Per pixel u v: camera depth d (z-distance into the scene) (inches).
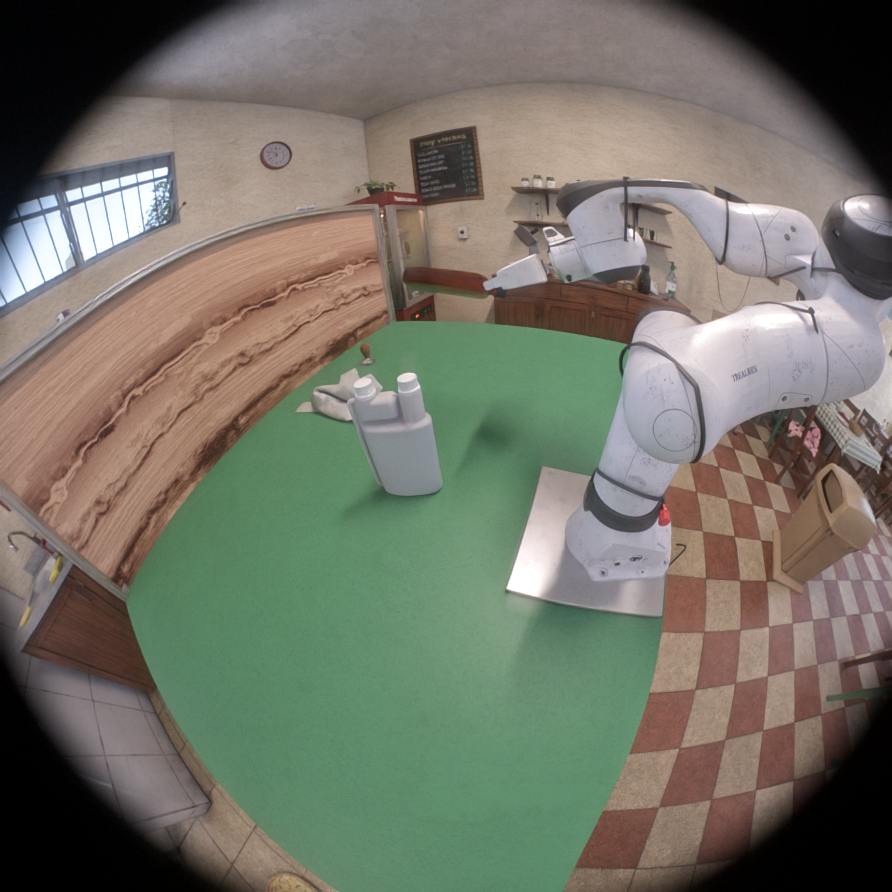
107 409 11.39
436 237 87.43
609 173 47.10
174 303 17.01
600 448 25.33
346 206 34.93
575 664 12.18
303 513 22.48
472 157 59.18
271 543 20.09
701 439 6.05
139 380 15.38
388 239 93.17
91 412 9.10
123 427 14.07
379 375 40.14
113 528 12.15
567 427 28.01
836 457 21.00
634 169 41.35
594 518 15.05
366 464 26.51
